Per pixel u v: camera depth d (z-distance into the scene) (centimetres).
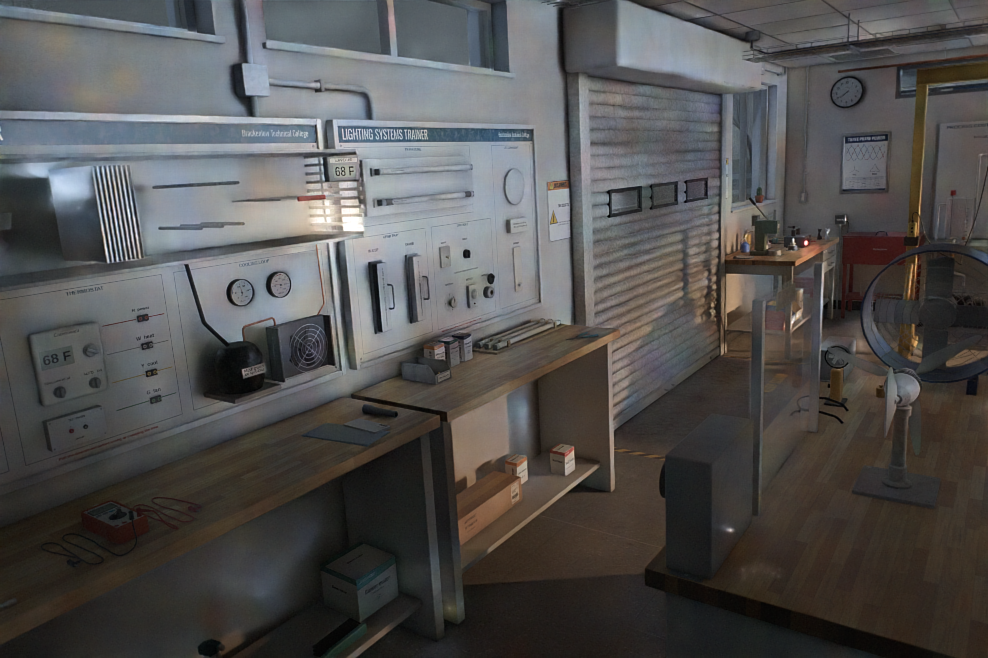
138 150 213.0
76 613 211.3
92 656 216.1
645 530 353.1
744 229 711.2
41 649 204.1
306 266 267.2
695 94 563.2
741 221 701.5
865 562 154.0
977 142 704.4
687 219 569.7
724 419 168.7
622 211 473.2
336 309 279.2
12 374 190.2
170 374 226.5
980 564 150.8
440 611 278.0
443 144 325.6
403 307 311.9
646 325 522.2
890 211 766.4
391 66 299.6
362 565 272.1
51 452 199.5
